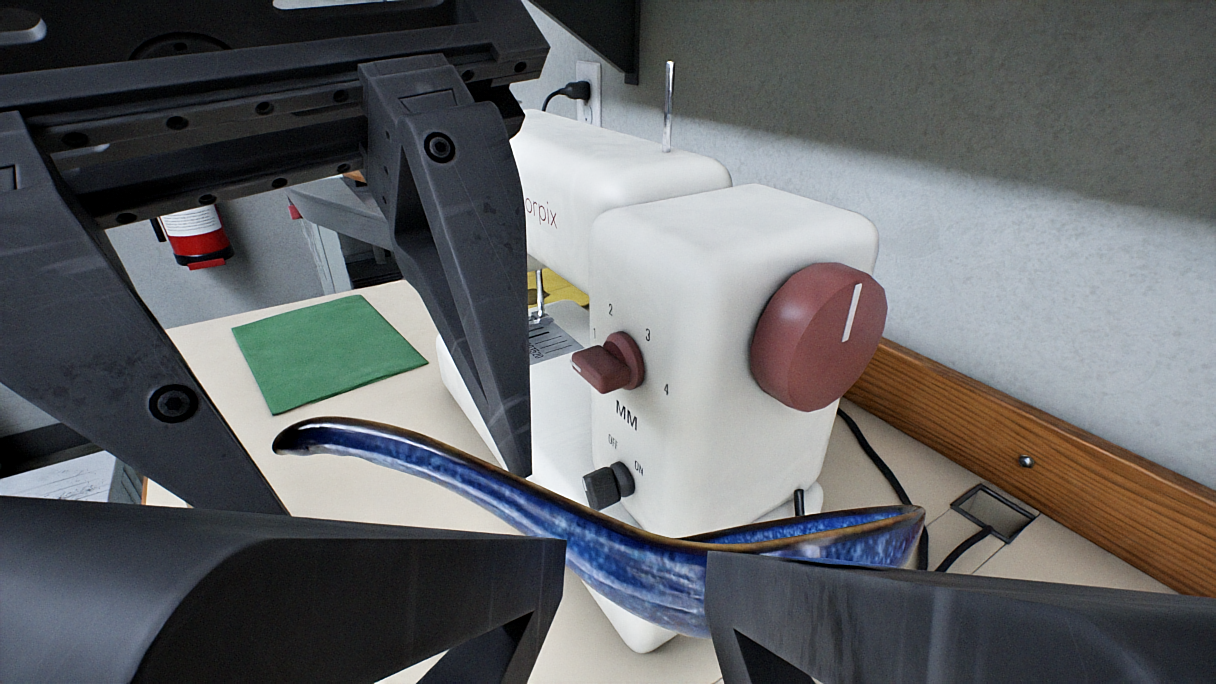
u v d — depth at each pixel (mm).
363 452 109
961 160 466
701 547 106
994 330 482
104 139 99
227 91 107
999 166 444
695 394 267
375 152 131
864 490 495
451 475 109
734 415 285
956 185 475
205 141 137
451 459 109
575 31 715
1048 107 408
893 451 540
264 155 128
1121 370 415
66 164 123
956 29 443
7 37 98
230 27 116
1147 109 365
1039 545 444
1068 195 412
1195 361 379
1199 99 344
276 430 559
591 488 326
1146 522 411
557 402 477
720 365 261
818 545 105
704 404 270
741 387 277
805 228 273
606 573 110
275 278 1936
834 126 555
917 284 528
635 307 278
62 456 1787
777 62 589
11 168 85
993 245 464
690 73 699
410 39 125
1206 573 390
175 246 1629
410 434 109
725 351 257
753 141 645
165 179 118
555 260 376
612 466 338
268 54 110
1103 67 377
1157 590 410
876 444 549
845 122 544
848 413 592
